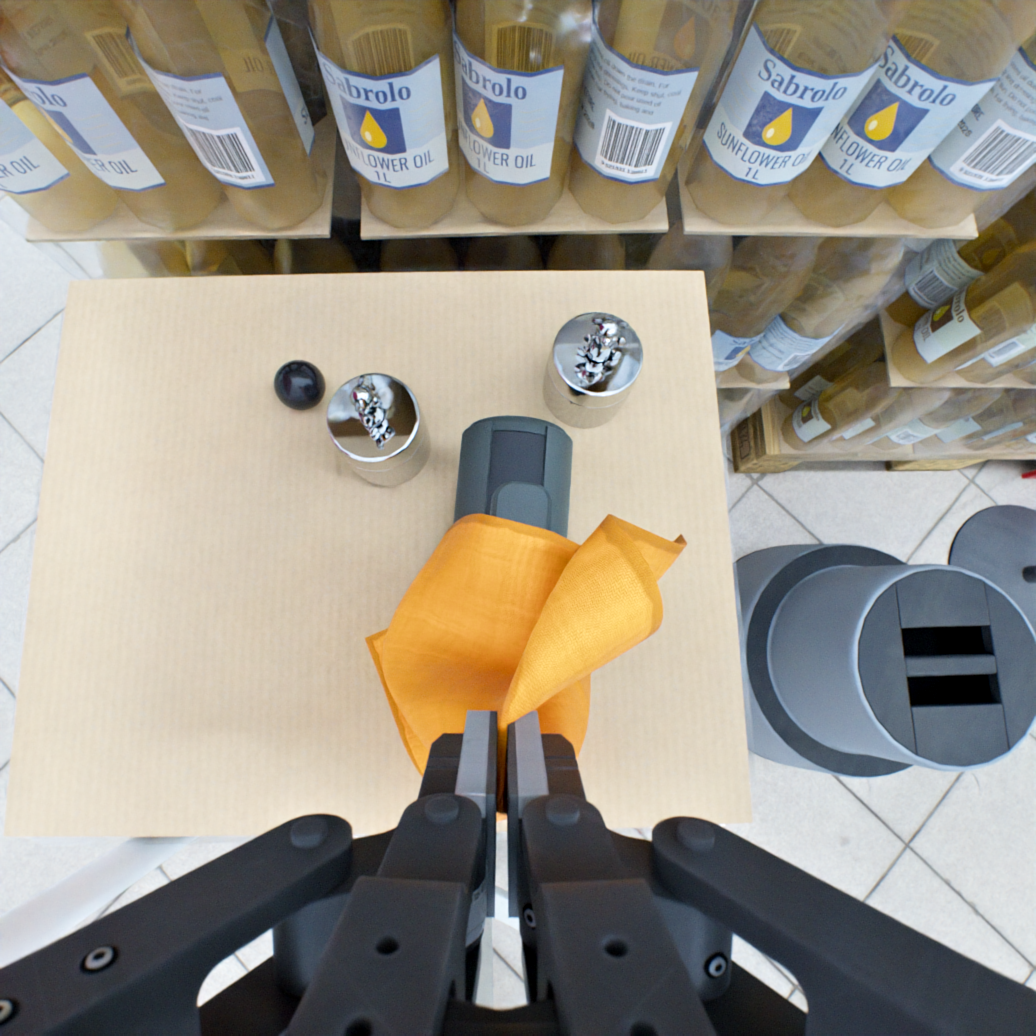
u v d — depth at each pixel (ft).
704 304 1.431
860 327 3.108
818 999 0.200
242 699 1.250
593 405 1.220
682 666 1.275
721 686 1.268
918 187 1.490
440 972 0.174
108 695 1.248
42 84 1.009
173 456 1.345
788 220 1.466
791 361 2.192
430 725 0.525
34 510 3.815
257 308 1.414
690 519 1.334
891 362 2.479
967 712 2.387
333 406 1.164
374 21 1.158
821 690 2.648
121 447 1.347
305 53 1.311
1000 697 2.406
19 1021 0.170
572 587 0.452
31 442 3.898
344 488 1.336
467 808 0.290
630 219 1.428
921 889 3.466
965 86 1.035
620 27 1.188
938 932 3.423
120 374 1.380
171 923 0.213
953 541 3.845
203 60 1.330
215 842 3.468
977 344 2.306
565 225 1.454
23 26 1.161
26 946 0.866
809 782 3.572
